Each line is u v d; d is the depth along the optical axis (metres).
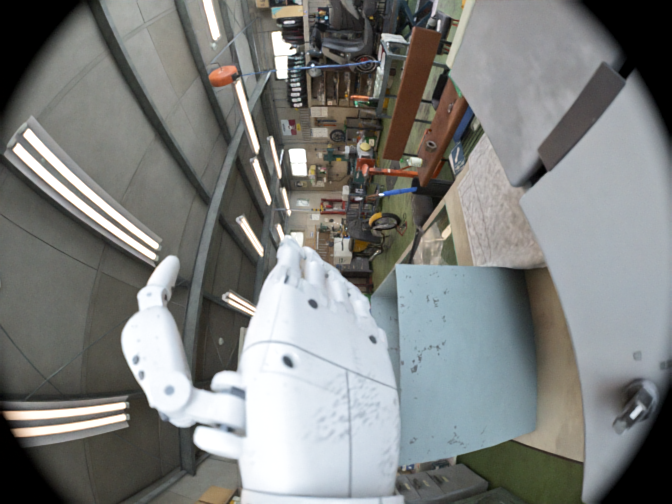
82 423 0.596
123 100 1.090
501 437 0.194
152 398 0.055
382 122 4.987
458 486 1.021
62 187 0.607
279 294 0.099
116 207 1.012
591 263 0.065
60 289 0.811
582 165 0.060
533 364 0.225
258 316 0.091
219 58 2.293
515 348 0.234
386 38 1.260
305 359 0.077
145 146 1.481
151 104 1.320
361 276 6.826
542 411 0.191
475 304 0.255
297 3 2.429
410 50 1.002
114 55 0.814
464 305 0.254
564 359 0.179
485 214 0.347
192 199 2.374
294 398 0.064
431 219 0.613
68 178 0.640
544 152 0.079
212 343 2.899
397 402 0.096
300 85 3.933
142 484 1.050
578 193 0.066
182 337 2.045
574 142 0.059
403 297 0.257
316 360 0.081
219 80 1.902
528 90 0.078
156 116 1.434
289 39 2.967
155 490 1.059
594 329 0.064
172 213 2.021
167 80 1.505
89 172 0.971
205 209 2.700
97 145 0.985
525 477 0.723
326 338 0.094
